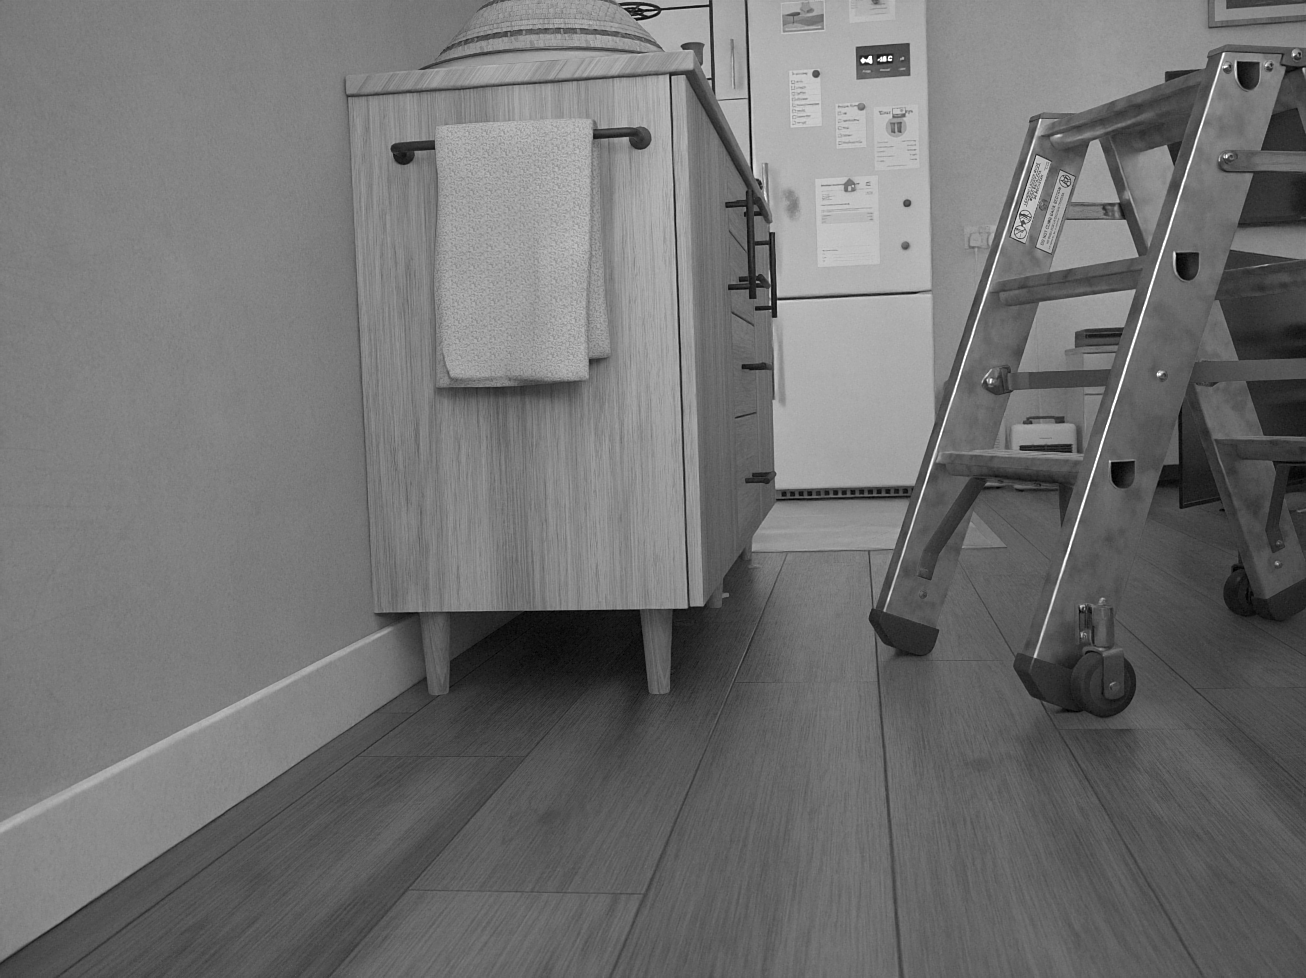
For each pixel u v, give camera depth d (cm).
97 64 117.9
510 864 117.0
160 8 129.0
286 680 150.8
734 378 227.0
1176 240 163.5
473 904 108.0
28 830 103.0
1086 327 529.8
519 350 168.6
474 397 176.6
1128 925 99.1
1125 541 163.8
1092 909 102.3
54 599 109.6
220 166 140.5
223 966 97.7
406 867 117.2
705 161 190.5
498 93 173.3
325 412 166.6
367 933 102.9
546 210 165.8
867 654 203.4
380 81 174.4
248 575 144.5
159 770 122.4
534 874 114.3
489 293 168.8
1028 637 163.6
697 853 118.1
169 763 124.2
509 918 104.8
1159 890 105.6
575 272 165.8
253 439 146.6
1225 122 164.5
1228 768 137.6
